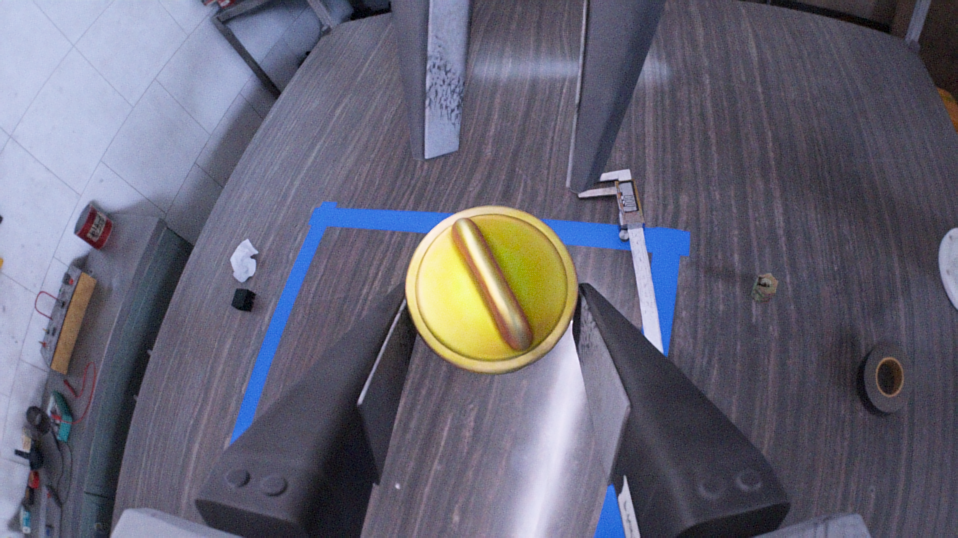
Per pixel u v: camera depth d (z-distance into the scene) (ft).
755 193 1.493
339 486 0.232
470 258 0.410
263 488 0.192
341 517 0.228
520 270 0.439
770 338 1.258
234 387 1.801
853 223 1.301
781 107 1.617
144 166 3.708
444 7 0.373
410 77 0.395
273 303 1.943
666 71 1.887
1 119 1.935
